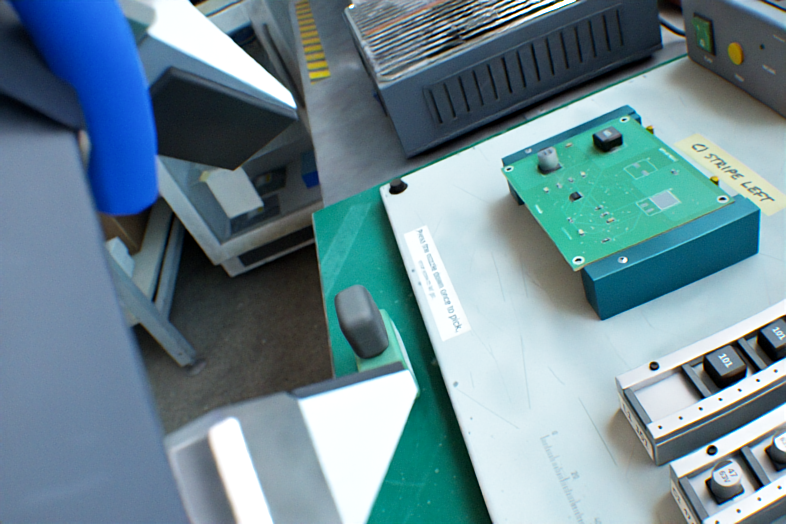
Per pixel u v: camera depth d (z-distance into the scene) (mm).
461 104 515
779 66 305
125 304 1403
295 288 1698
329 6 1078
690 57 405
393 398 83
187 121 91
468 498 242
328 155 620
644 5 496
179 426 1439
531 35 493
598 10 491
